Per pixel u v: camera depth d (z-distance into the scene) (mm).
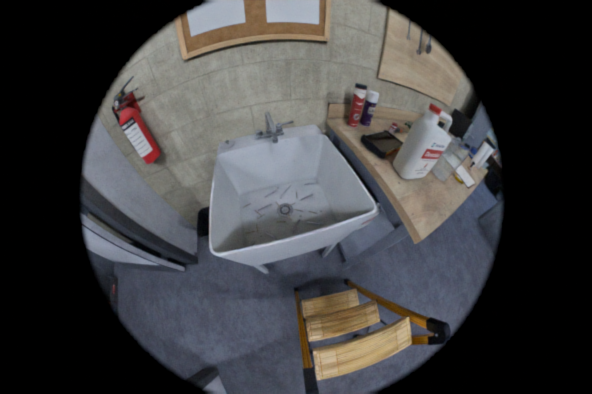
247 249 370
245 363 600
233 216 654
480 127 669
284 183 906
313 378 162
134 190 548
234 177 760
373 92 533
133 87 262
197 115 530
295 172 863
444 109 779
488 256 745
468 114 838
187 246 1027
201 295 923
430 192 422
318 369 235
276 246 408
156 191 764
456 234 1103
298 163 815
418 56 393
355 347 270
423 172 428
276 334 779
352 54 451
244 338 742
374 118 782
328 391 419
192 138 611
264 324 827
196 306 856
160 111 425
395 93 654
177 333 656
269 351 687
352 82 585
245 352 665
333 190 730
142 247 1109
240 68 432
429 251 1060
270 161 751
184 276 1003
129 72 198
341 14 274
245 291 982
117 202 401
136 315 616
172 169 698
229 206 636
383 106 728
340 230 472
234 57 384
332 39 385
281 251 490
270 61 441
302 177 912
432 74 480
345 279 1001
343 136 643
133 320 561
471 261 830
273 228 735
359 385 413
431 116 263
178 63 306
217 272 1061
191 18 169
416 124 325
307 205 813
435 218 354
